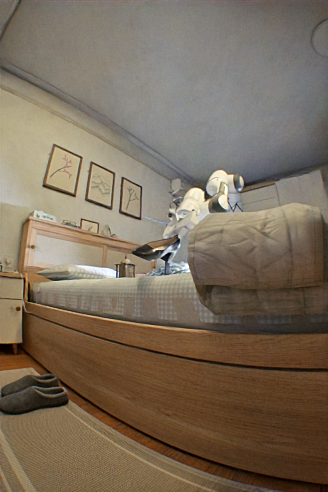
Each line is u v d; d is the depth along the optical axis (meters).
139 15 1.200
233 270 0.373
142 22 1.273
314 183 2.889
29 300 1.322
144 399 0.521
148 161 3.217
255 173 3.865
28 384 0.648
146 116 2.532
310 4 0.841
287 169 3.615
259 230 0.353
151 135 2.915
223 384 0.399
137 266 2.440
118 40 1.447
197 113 2.469
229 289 0.413
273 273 0.329
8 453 0.295
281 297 0.346
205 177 4.112
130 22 1.265
